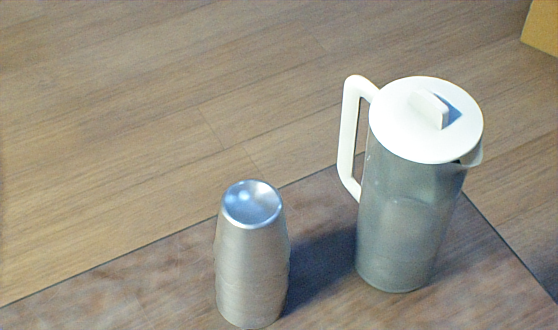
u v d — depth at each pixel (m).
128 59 2.094
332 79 2.065
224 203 0.744
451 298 0.876
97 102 2.005
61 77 2.053
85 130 1.952
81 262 1.736
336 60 2.105
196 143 1.934
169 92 2.029
